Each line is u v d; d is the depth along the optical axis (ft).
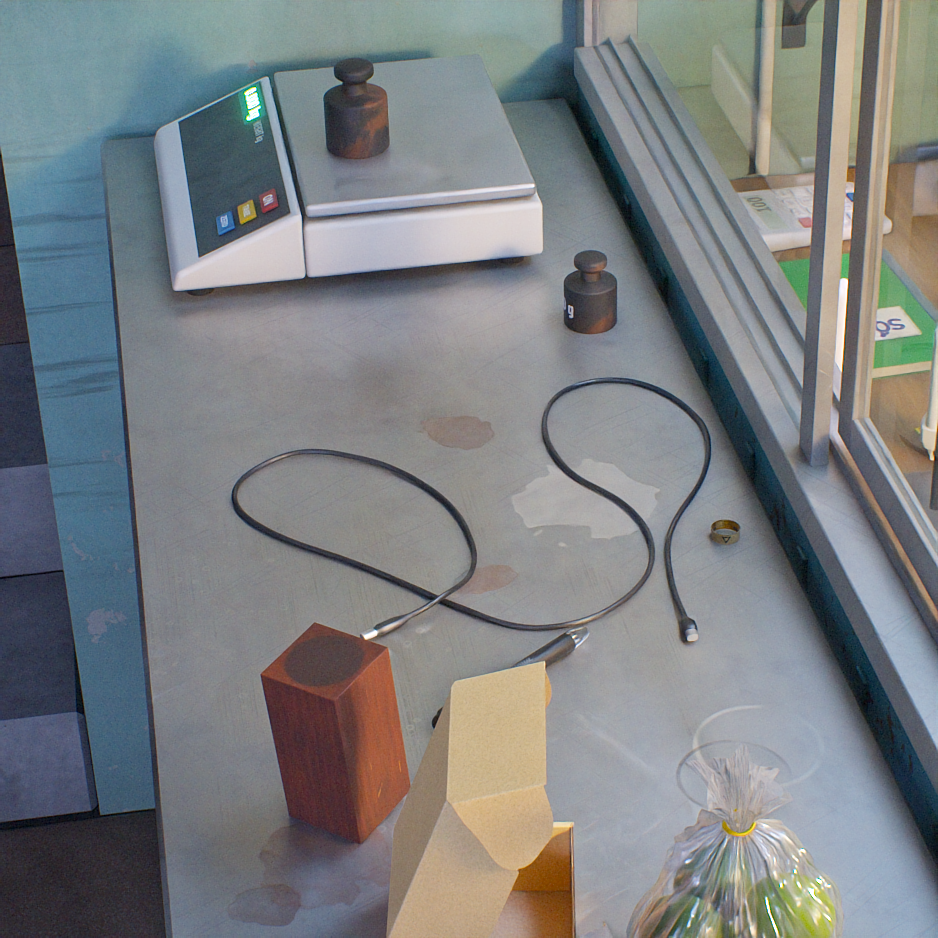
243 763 5.000
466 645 5.321
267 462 5.954
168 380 6.326
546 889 4.644
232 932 4.580
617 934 4.547
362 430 6.090
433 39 7.666
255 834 4.814
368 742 4.689
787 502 5.753
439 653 5.299
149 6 7.452
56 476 8.323
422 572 5.560
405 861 4.333
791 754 4.976
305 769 4.727
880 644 4.971
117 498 8.413
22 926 8.680
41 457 9.507
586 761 4.975
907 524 5.131
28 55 7.474
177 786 4.944
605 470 5.903
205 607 5.468
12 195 7.722
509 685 4.321
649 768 4.951
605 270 6.772
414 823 4.351
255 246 6.606
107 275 7.933
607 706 5.126
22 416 9.774
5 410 9.817
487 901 4.203
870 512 5.326
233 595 5.504
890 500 5.233
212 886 4.689
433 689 5.192
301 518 5.762
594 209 7.092
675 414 6.113
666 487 5.832
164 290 6.744
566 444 6.008
